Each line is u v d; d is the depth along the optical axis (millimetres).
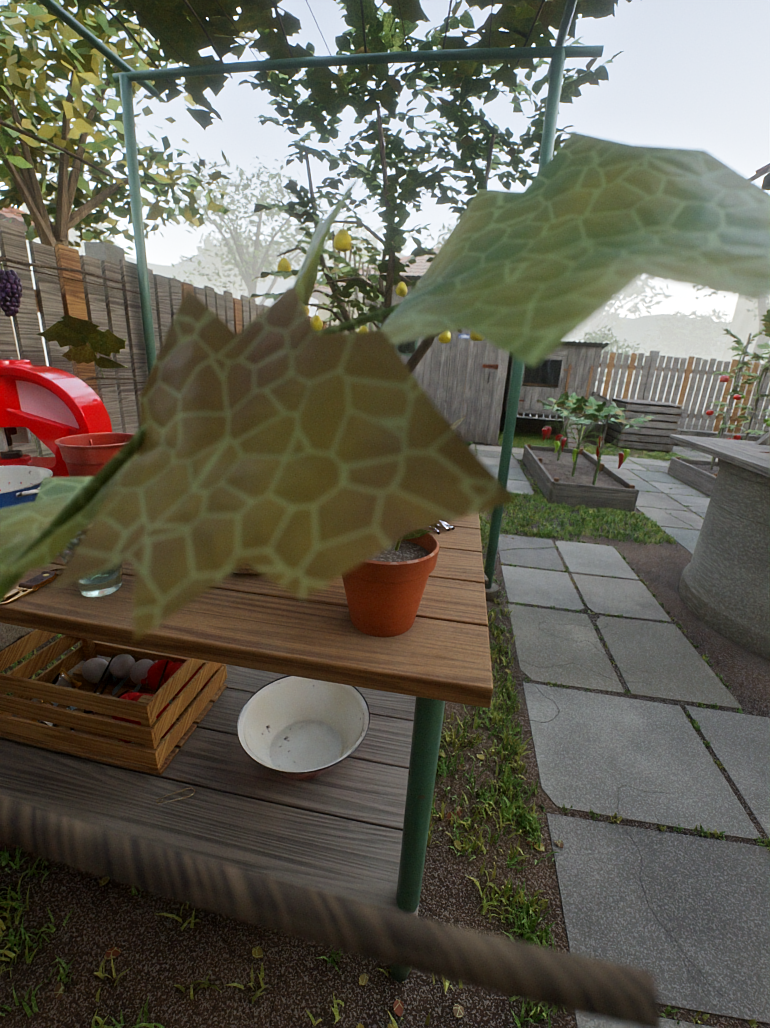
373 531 99
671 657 1790
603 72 1897
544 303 120
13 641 1614
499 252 163
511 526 3120
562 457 5188
